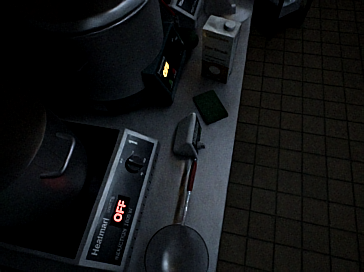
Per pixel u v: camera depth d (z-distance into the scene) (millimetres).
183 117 762
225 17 941
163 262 582
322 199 1498
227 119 752
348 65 1958
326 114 1765
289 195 1518
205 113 754
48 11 491
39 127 410
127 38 553
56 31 489
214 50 709
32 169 398
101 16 488
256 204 1503
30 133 403
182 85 819
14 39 800
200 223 618
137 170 600
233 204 1510
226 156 697
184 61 831
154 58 676
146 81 684
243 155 1653
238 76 825
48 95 828
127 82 660
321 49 2051
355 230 1410
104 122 768
